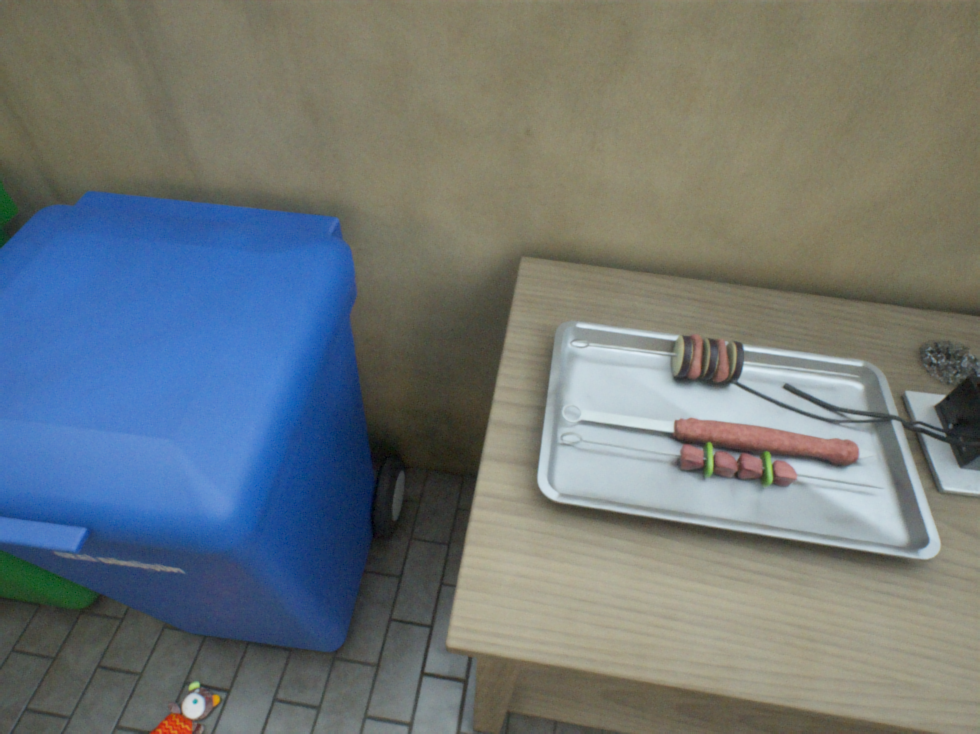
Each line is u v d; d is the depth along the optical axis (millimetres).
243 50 770
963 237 820
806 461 718
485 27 703
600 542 647
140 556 737
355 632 1333
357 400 1069
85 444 602
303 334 728
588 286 901
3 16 784
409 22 712
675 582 622
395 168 874
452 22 704
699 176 810
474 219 925
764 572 633
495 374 1224
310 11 719
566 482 688
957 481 699
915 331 868
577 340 774
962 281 876
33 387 640
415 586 1402
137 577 848
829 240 857
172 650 1295
